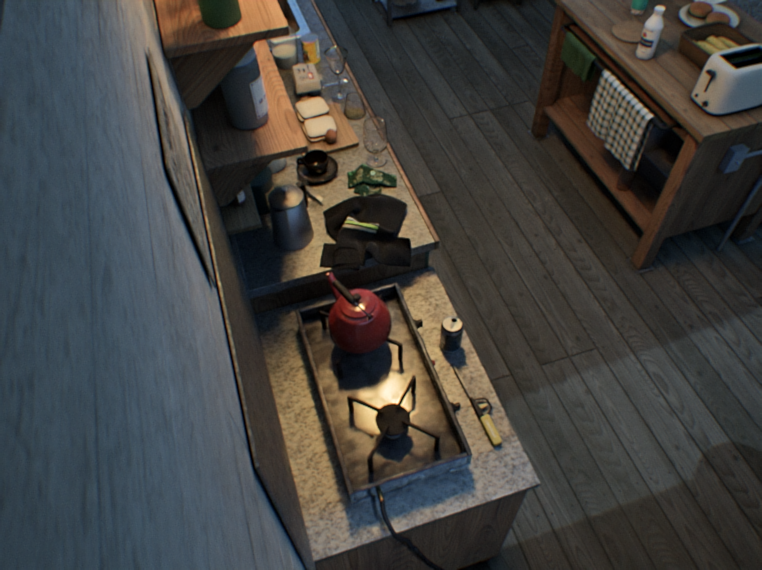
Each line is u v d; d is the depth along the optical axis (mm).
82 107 416
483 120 3790
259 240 1987
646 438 2477
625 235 3163
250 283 1876
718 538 2233
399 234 1984
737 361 2684
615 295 2926
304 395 1767
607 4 2926
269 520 867
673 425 2508
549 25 4456
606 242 3137
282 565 875
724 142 2454
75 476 236
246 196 1818
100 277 347
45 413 225
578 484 2370
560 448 2462
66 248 300
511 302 2920
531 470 1610
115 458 288
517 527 2277
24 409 209
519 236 3181
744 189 2768
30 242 256
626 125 2653
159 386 418
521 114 3817
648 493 2340
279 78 1744
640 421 2524
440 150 3627
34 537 192
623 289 2947
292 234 1903
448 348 1809
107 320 337
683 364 2683
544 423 2531
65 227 308
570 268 3038
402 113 3860
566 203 3320
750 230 3058
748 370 2658
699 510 2295
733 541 2224
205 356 679
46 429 222
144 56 895
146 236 522
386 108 3897
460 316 2879
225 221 1756
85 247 333
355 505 1567
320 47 2694
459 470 1616
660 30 2523
